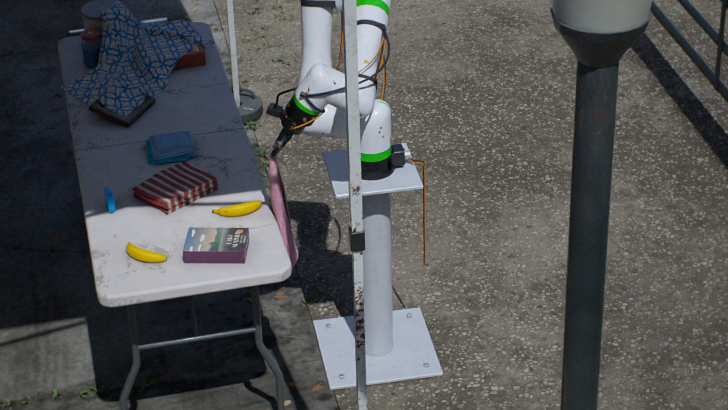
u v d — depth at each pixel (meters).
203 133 5.729
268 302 6.138
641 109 7.344
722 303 6.065
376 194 5.468
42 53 7.966
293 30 8.124
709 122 7.226
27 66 7.851
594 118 2.990
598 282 3.186
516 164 6.961
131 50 6.211
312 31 5.293
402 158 5.451
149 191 5.314
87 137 5.725
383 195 5.483
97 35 6.123
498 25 8.113
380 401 5.624
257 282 4.988
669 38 7.940
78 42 6.367
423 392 5.660
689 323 5.965
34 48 8.014
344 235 6.522
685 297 6.103
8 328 6.040
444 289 6.185
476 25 8.120
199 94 5.978
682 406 5.564
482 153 7.041
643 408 5.559
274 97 7.529
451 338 5.921
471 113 7.346
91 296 6.201
